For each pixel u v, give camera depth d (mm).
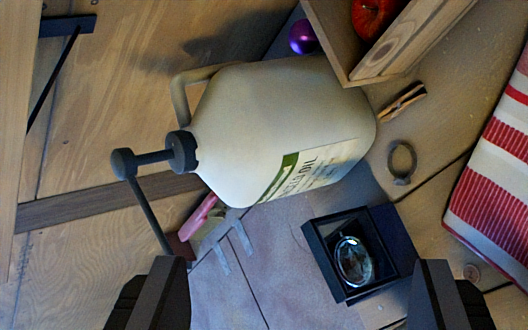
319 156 717
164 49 780
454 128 658
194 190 1357
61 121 843
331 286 675
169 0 691
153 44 760
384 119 723
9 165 425
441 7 566
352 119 726
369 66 619
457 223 679
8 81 335
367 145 757
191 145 682
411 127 707
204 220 1363
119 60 762
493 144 611
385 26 602
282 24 841
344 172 808
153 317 126
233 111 675
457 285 138
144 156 674
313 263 1159
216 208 1407
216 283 1542
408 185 741
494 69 597
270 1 776
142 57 777
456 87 639
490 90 608
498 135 603
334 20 652
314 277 1172
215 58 853
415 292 144
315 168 741
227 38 817
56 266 1464
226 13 761
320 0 652
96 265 1600
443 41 634
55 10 630
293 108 691
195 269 1621
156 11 700
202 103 695
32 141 861
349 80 635
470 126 641
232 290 1480
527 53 547
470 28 604
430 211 725
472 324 126
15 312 1719
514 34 569
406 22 562
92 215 1241
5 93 344
